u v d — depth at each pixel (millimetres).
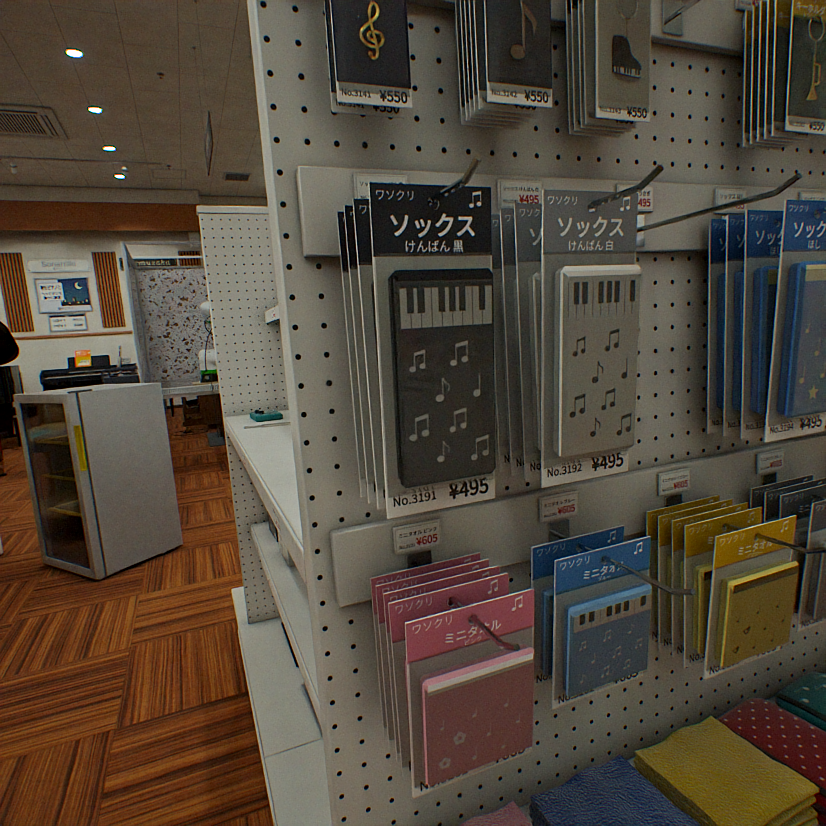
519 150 528
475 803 596
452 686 414
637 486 616
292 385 474
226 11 4474
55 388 9141
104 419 2492
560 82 536
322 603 505
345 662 520
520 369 473
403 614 443
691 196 598
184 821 1188
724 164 626
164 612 2151
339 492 499
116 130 6675
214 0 4322
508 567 577
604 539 562
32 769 1371
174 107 6160
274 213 453
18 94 5609
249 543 1703
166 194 9212
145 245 9493
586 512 593
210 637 1940
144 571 2572
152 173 8347
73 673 1777
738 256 586
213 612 2123
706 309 641
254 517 1699
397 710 451
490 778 600
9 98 5680
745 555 544
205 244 1562
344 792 535
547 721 621
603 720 653
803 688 720
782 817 523
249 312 1627
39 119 6157
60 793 1288
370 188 363
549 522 576
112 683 1708
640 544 532
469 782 590
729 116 621
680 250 603
